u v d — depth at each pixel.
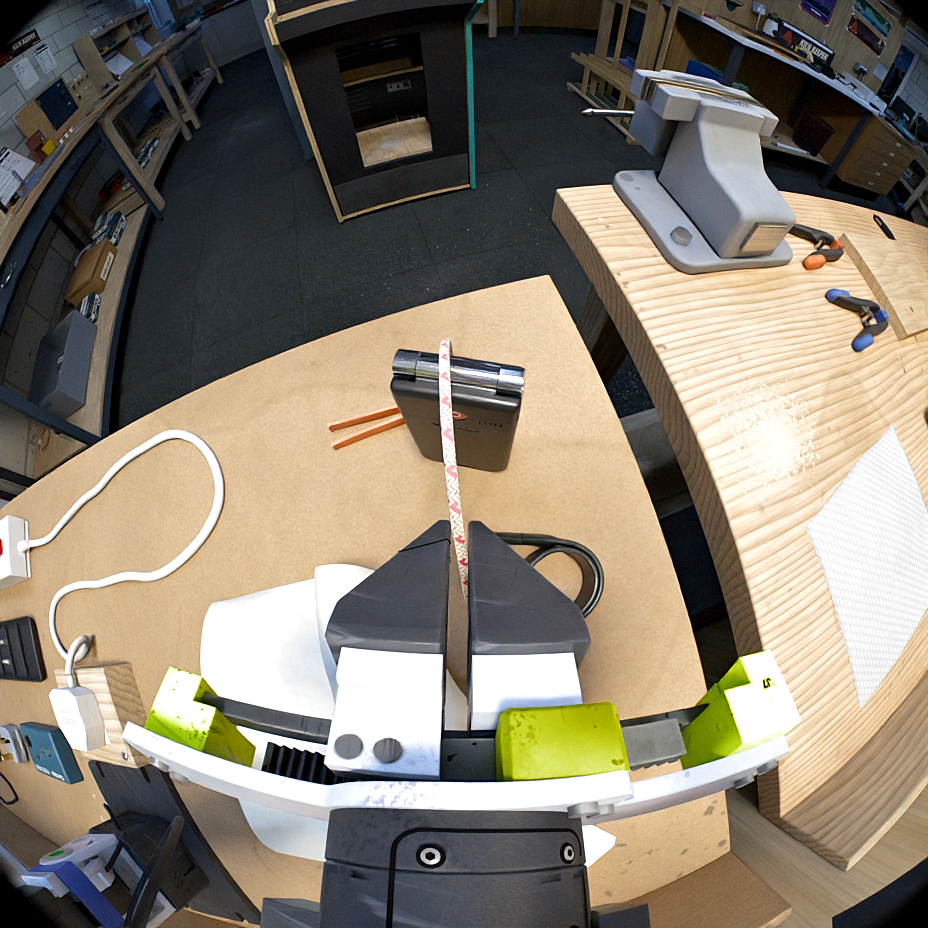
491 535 0.130
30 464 1.017
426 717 0.073
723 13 0.832
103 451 0.258
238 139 1.782
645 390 1.230
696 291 0.282
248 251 1.446
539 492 0.243
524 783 0.053
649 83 0.201
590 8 2.077
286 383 0.266
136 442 0.258
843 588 0.215
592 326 0.447
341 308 1.334
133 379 1.305
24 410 0.671
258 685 0.187
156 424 0.262
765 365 0.264
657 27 1.043
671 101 0.196
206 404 0.264
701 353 0.266
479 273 1.358
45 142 0.670
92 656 0.211
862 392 0.258
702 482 0.258
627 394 1.225
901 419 0.251
